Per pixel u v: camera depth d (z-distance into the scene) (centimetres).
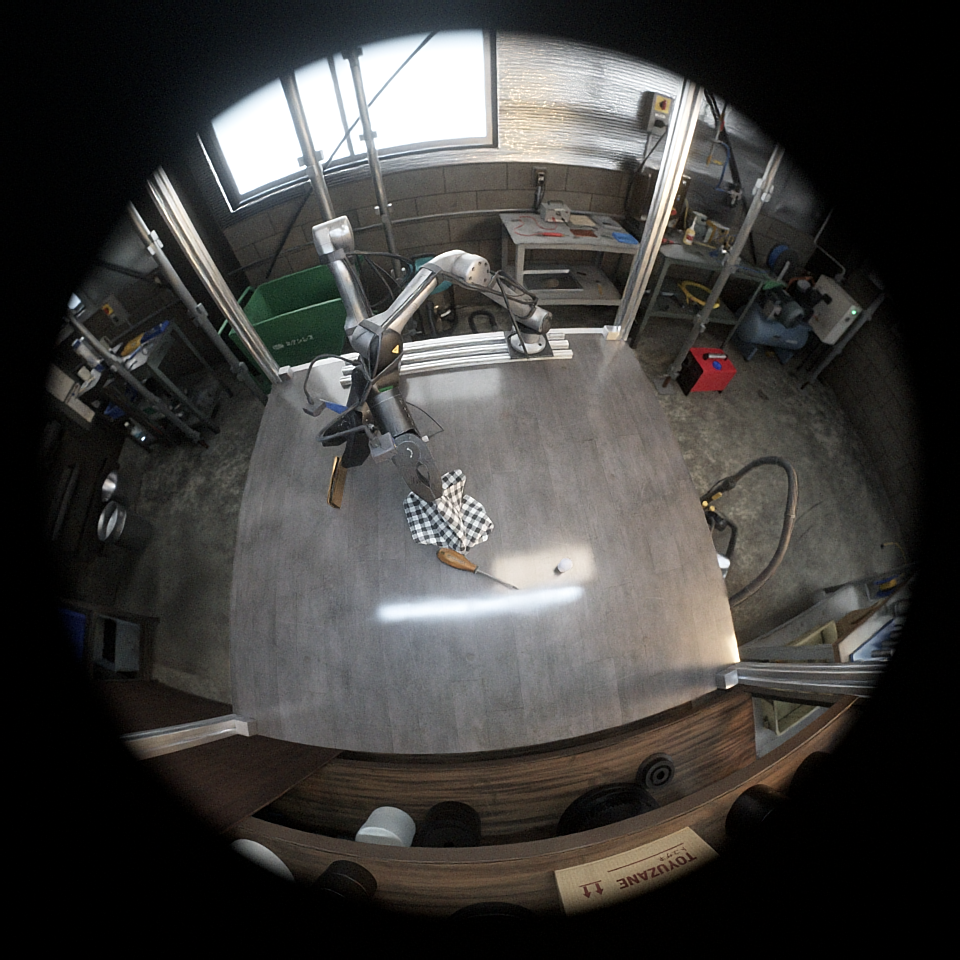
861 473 163.5
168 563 152.6
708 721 71.2
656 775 62.3
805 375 214.9
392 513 72.0
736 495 163.2
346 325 58.4
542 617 60.9
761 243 172.4
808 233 146.5
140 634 119.3
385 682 55.4
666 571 63.4
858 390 174.1
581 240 147.3
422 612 62.1
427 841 50.2
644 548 66.1
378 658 57.7
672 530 67.5
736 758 62.1
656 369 209.4
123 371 107.4
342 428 65.9
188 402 164.1
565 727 50.3
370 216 164.1
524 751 106.3
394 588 64.4
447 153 132.2
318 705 52.4
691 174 128.4
